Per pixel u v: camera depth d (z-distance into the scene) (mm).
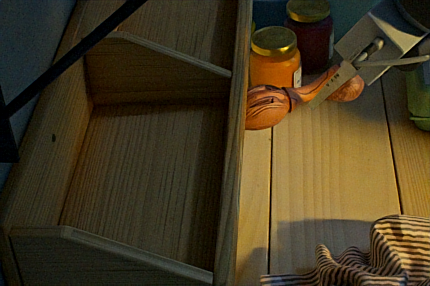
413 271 941
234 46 819
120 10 500
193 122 775
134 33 905
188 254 644
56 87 682
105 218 681
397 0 788
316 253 950
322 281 909
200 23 913
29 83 656
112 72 779
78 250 566
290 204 1063
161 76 778
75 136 738
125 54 766
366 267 921
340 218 1037
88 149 753
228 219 628
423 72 1142
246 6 875
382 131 1167
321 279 910
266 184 1095
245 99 794
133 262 570
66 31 749
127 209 688
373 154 1129
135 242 657
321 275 910
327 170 1109
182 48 876
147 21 923
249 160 1135
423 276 931
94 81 787
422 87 1118
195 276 578
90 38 512
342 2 1301
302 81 1273
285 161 1129
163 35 898
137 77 781
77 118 746
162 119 781
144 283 582
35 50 672
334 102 1226
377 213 1040
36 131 636
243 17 858
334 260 953
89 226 675
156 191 703
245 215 1052
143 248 652
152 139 758
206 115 782
